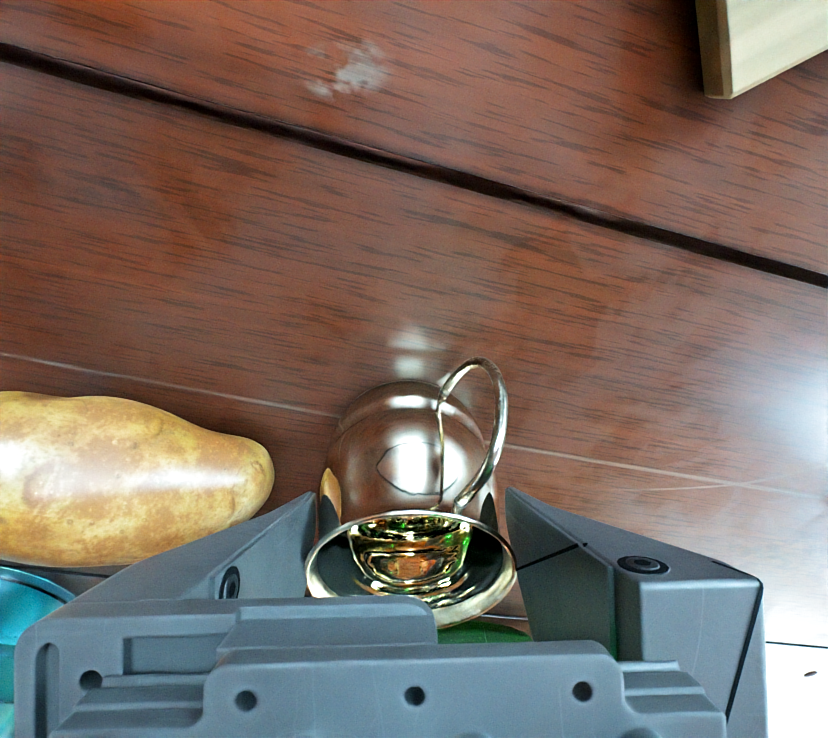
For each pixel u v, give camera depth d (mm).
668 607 70
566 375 176
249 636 59
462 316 159
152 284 148
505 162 131
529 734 51
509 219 140
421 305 156
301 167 129
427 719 51
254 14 110
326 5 109
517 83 120
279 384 174
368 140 127
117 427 146
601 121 126
